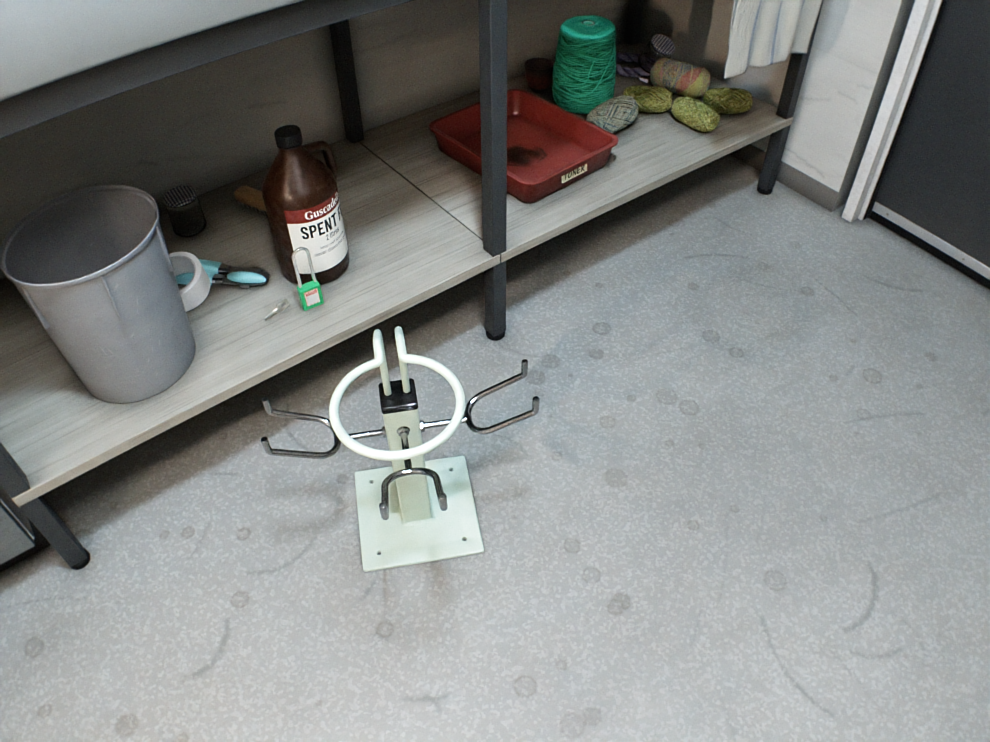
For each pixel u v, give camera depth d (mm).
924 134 1609
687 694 1039
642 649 1089
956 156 1568
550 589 1160
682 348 1521
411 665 1077
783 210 1856
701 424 1384
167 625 1117
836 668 1055
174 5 762
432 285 1326
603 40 1620
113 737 992
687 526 1234
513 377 1114
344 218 1471
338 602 1148
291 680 1060
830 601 1130
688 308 1604
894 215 1768
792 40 1420
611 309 1604
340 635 1110
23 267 1042
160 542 1220
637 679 1057
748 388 1443
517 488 1293
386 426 1047
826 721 1001
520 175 1561
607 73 1684
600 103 1728
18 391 1163
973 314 1585
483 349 1526
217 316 1279
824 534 1215
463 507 1261
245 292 1322
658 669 1066
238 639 1103
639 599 1145
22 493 1024
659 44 1804
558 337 1547
